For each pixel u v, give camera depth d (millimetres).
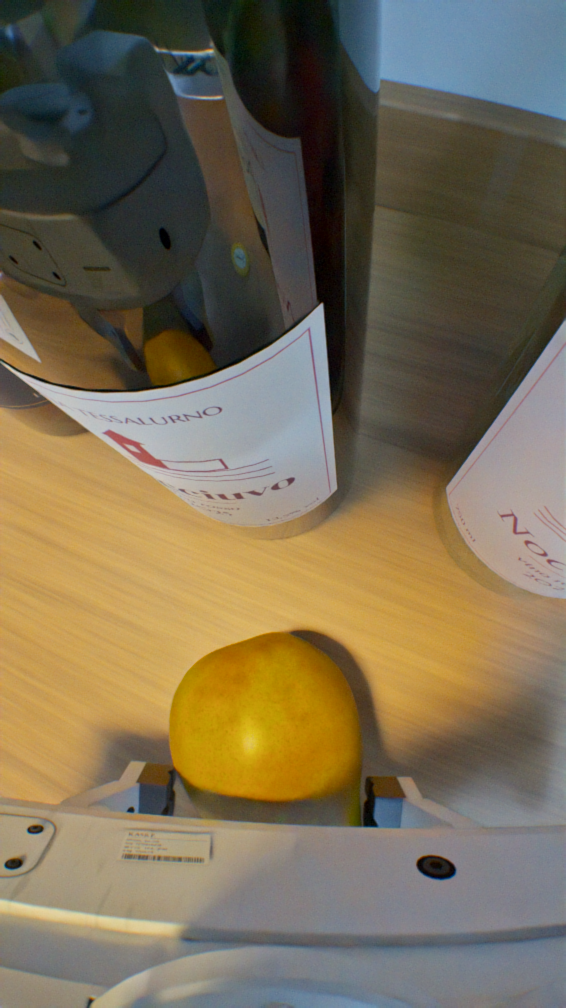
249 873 98
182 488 136
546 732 184
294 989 57
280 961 61
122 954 76
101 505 227
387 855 107
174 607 212
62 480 233
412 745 188
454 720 189
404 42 184
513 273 234
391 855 107
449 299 234
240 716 140
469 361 225
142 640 210
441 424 219
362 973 61
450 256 240
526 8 154
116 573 218
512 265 235
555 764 180
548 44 163
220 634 207
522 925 84
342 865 103
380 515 212
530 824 176
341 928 84
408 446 218
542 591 157
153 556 218
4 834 102
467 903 91
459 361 226
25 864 93
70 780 198
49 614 217
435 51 183
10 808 112
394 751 188
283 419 100
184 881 94
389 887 96
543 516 110
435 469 214
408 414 222
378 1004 57
